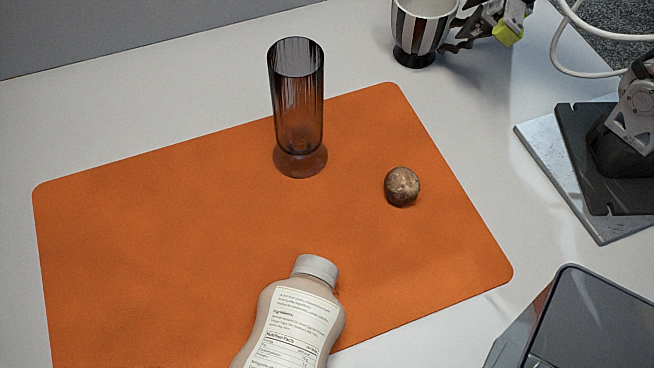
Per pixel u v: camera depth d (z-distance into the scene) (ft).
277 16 2.870
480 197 2.283
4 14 2.331
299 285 1.862
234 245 2.128
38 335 1.937
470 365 1.907
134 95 2.553
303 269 1.900
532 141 2.401
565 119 2.435
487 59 2.725
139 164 2.328
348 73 2.656
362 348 1.931
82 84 2.583
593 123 2.326
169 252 2.107
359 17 2.878
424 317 1.997
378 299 2.019
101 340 1.919
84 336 1.926
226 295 2.016
